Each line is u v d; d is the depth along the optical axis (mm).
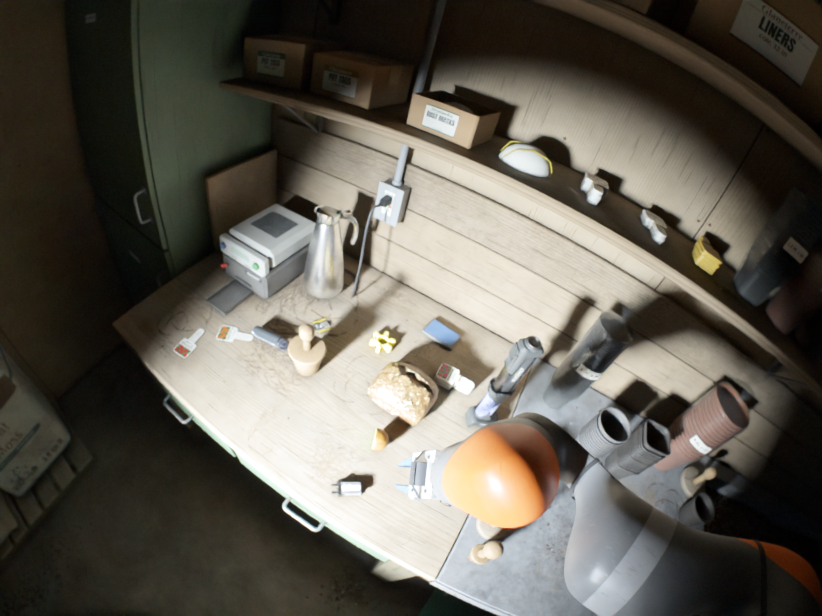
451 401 995
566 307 1024
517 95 762
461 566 691
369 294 1208
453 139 705
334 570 1277
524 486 345
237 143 1058
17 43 482
